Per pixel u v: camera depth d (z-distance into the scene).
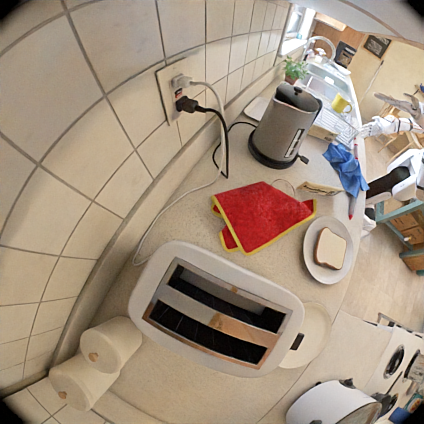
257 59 0.392
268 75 0.563
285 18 0.310
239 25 0.205
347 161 0.458
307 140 0.525
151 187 0.329
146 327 0.165
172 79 0.188
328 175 0.475
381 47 0.687
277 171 0.468
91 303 0.279
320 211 0.428
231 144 0.497
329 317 0.307
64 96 0.087
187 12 0.113
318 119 0.575
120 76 0.127
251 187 0.415
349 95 0.752
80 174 0.158
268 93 0.624
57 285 0.175
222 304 0.226
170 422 0.192
